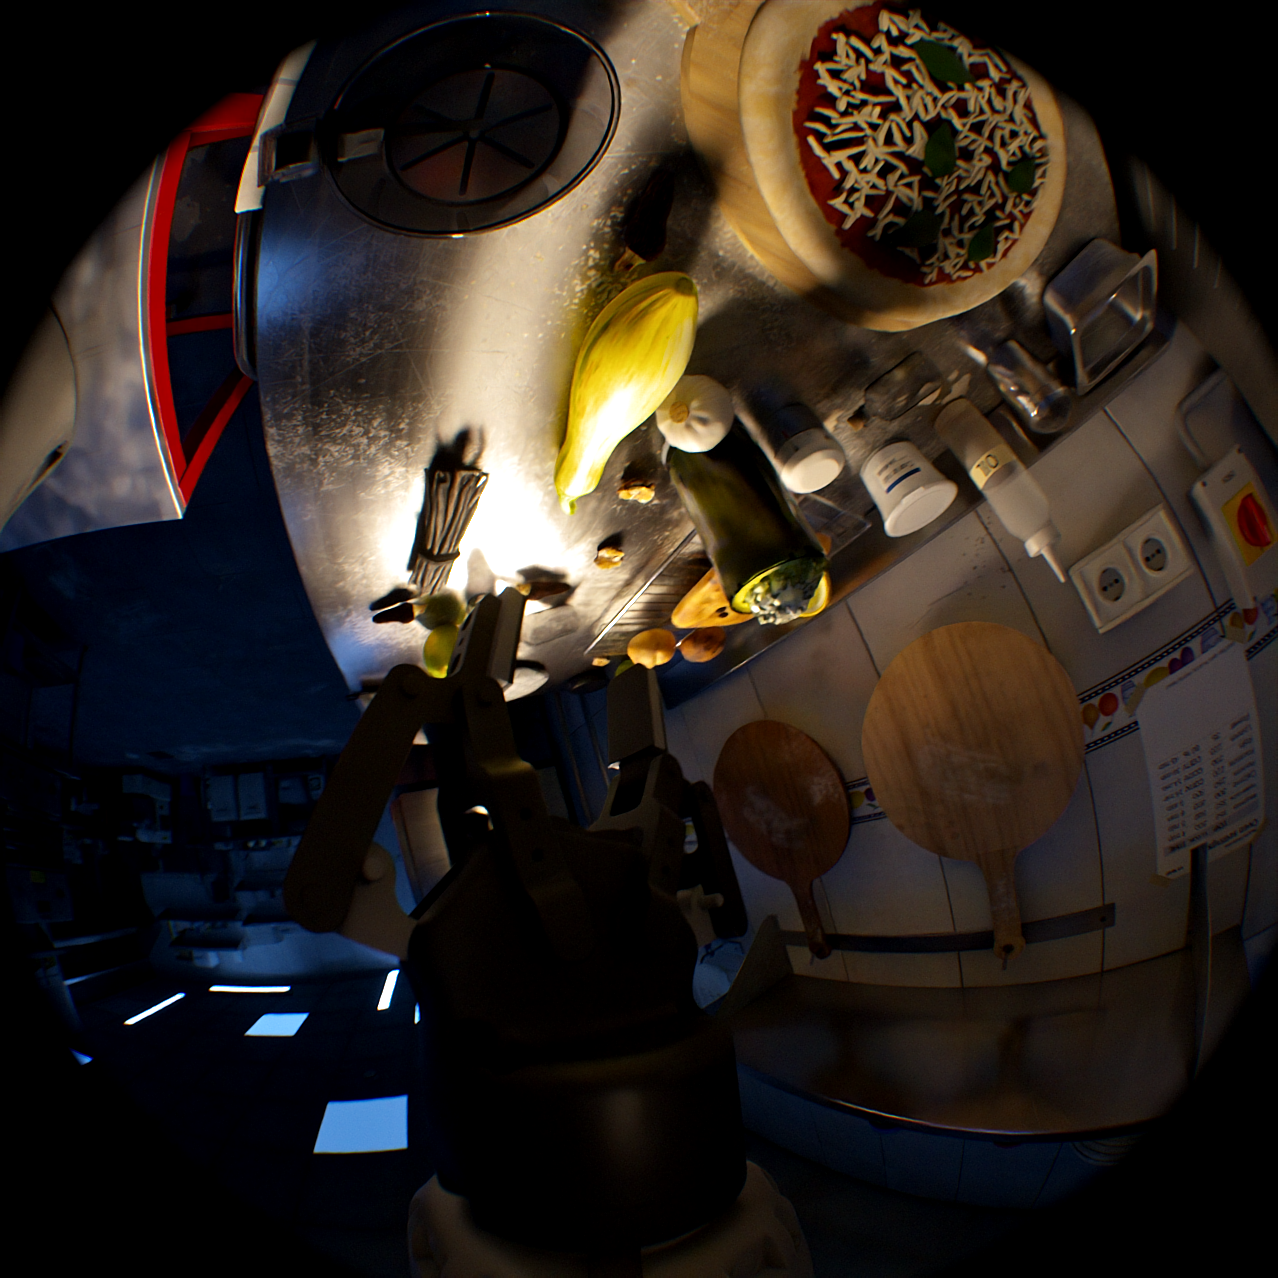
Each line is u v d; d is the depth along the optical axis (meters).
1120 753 0.239
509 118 0.051
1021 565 0.353
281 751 2.903
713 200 0.119
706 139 0.077
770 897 0.757
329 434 0.180
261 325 0.091
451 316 0.151
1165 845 0.151
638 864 0.098
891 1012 0.408
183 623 1.019
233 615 1.193
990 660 0.369
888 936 0.506
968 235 0.103
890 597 0.527
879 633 0.548
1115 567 0.222
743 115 0.059
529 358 0.197
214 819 2.331
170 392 0.127
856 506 0.483
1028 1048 0.160
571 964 0.069
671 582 0.546
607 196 0.110
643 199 0.111
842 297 0.176
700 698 0.919
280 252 0.063
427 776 1.412
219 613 1.128
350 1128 0.578
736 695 0.821
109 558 0.493
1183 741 0.155
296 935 2.695
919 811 0.454
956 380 0.272
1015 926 0.301
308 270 0.083
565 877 0.075
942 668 0.425
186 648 1.147
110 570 0.525
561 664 0.707
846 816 0.558
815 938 0.602
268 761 3.031
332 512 0.237
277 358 0.115
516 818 0.075
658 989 0.079
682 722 0.984
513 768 0.082
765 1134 0.692
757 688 0.771
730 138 0.076
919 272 0.149
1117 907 0.191
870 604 0.557
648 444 0.301
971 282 0.146
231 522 0.835
